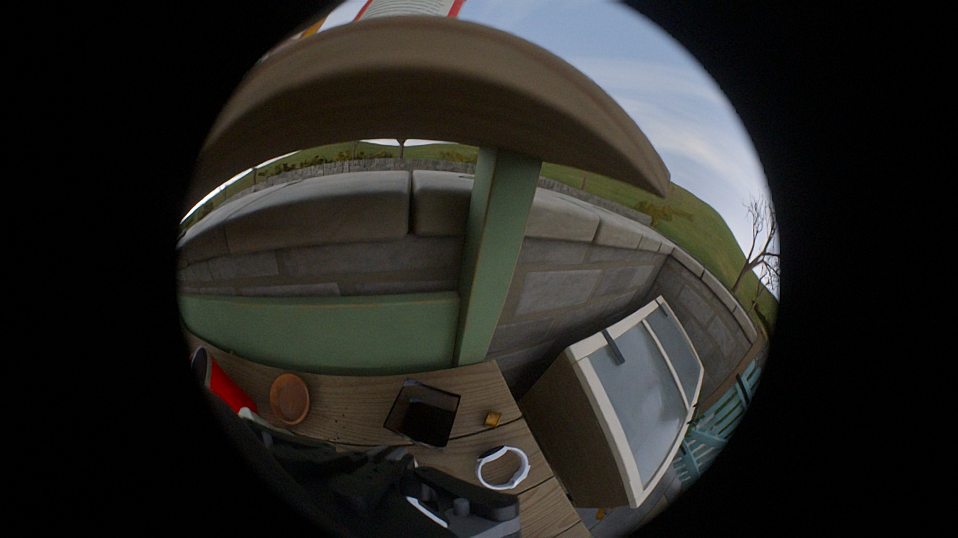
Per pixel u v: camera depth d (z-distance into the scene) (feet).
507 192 0.587
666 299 2.530
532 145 0.339
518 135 0.273
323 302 0.670
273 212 0.402
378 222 0.626
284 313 0.575
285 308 0.568
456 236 0.904
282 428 0.290
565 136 0.191
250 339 0.504
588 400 1.044
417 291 0.999
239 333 0.435
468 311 0.832
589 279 1.541
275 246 0.470
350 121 0.188
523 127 0.210
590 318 2.094
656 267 2.430
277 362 0.682
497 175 0.544
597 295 1.804
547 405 1.464
